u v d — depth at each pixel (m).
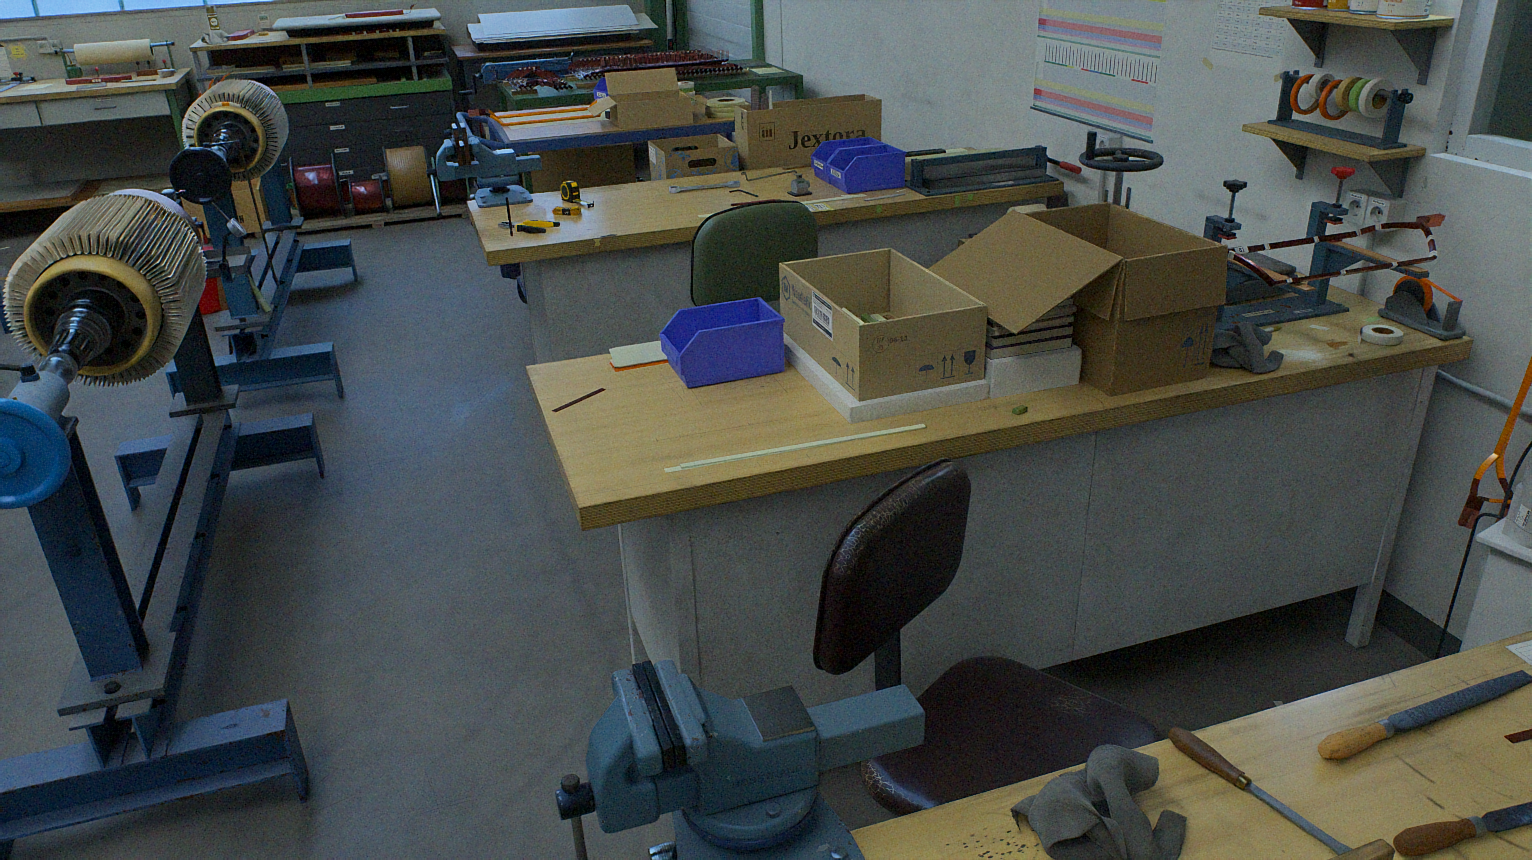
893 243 3.789
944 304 2.309
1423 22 2.374
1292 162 2.871
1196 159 3.269
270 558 3.383
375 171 7.524
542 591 3.170
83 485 2.200
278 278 4.894
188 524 2.911
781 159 4.297
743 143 4.281
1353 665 2.743
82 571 2.188
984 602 2.324
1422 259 2.359
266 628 3.048
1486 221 2.410
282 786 2.487
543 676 2.818
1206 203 3.260
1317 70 2.783
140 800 2.328
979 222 3.864
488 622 3.040
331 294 5.746
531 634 2.983
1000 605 2.343
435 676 2.832
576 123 4.820
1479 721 1.320
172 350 2.697
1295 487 2.491
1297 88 2.706
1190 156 3.292
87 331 2.399
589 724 2.646
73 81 6.931
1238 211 3.139
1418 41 2.450
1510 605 1.878
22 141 7.416
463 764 2.534
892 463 2.047
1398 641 2.823
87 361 2.372
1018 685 1.953
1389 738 1.300
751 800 1.149
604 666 2.847
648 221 3.559
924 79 4.839
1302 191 2.900
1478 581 2.584
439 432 4.167
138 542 2.834
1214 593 2.547
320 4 7.702
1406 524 2.758
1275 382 2.279
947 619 2.310
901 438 2.071
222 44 6.934
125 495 3.790
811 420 2.156
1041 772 1.756
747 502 2.032
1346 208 2.707
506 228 3.542
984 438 2.093
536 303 3.781
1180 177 3.350
